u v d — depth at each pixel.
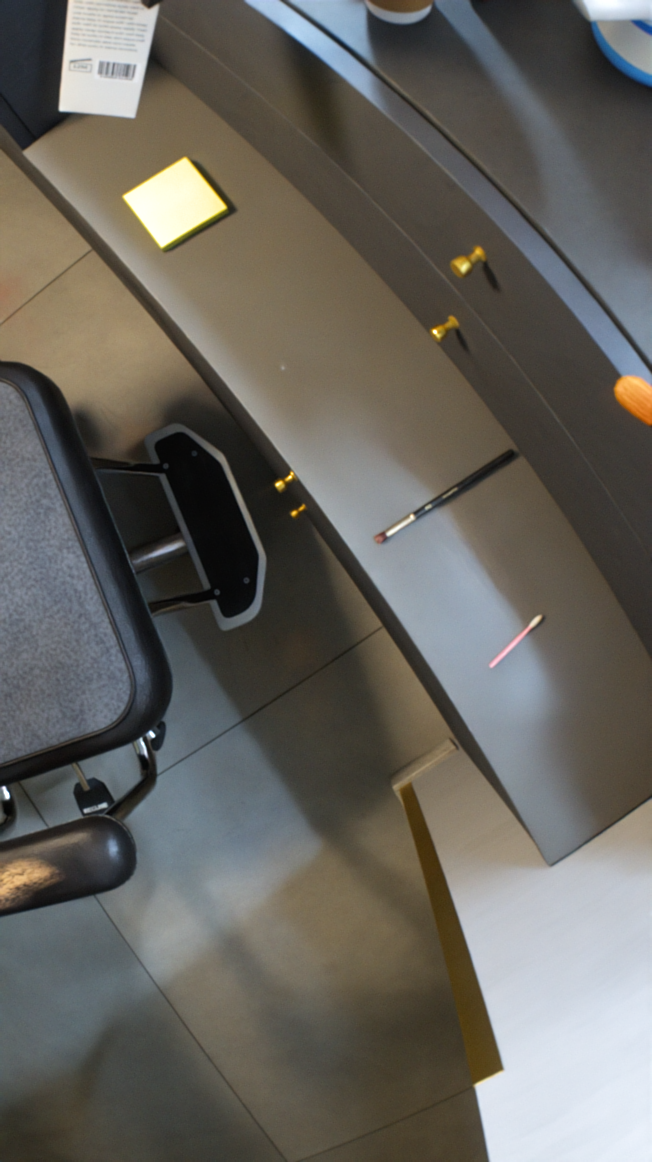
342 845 1.261
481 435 0.583
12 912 0.645
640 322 0.320
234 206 0.635
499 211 0.343
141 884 1.386
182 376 1.299
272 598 1.276
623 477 0.406
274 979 1.313
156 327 1.307
